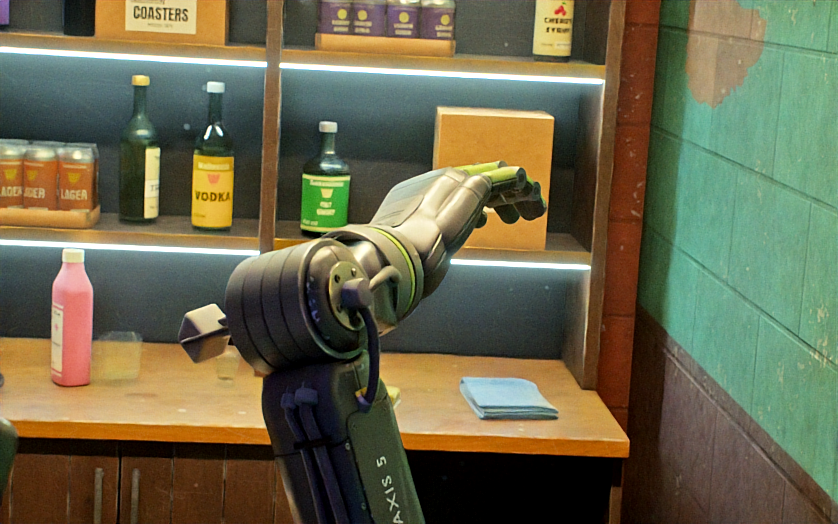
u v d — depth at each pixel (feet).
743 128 9.082
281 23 10.297
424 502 11.809
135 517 9.544
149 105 11.206
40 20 11.071
